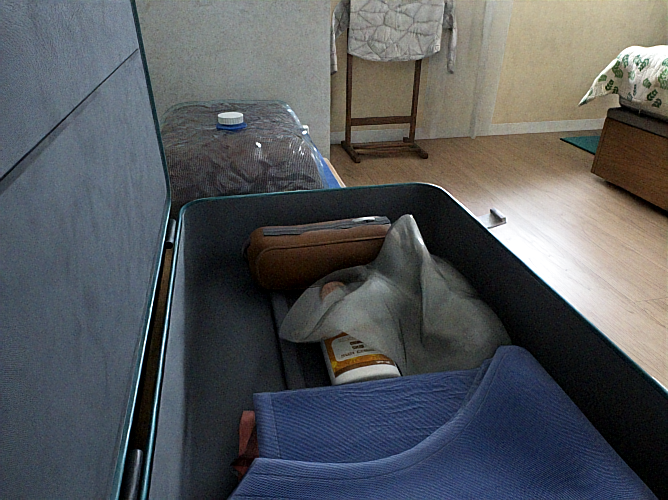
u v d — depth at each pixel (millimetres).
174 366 424
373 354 497
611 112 2204
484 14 2516
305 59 1112
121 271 351
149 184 508
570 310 449
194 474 414
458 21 2514
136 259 404
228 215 676
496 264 567
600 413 421
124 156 406
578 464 340
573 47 2896
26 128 216
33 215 212
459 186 2277
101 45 372
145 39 1021
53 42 265
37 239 213
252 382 510
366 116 2816
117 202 363
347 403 423
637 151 2090
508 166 2533
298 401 425
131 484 280
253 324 596
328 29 1092
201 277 687
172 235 554
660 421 359
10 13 214
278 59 1099
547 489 332
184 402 462
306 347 559
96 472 252
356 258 622
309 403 423
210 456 430
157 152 589
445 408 418
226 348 556
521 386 409
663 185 1981
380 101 2791
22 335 189
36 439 190
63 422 218
